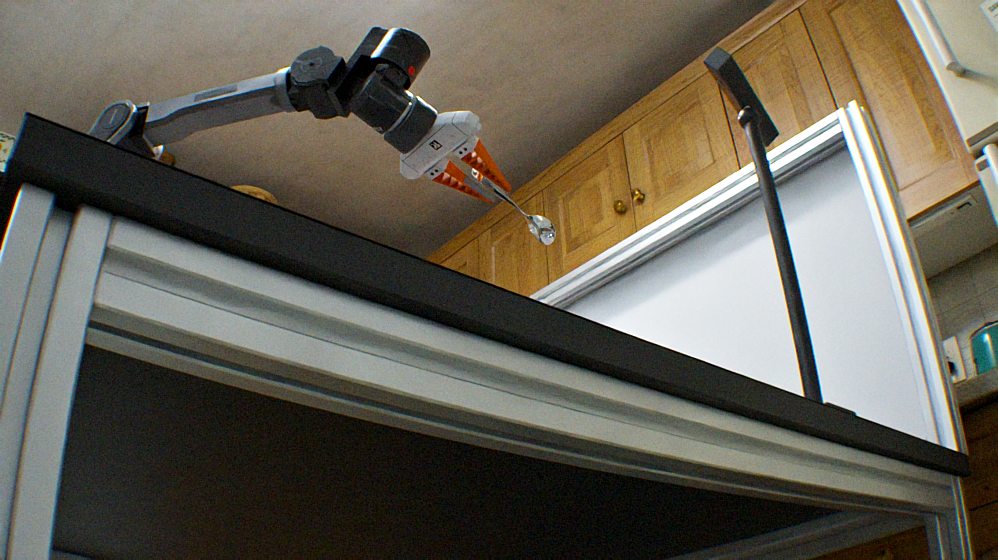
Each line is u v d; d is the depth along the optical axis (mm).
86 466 709
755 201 1312
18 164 303
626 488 756
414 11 2301
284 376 377
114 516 914
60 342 296
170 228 349
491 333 447
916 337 961
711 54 871
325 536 949
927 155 1552
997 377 1013
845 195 1161
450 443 616
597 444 475
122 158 338
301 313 384
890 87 1678
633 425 496
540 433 454
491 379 453
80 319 306
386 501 782
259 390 394
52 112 2586
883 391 1010
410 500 778
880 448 700
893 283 1007
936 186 1514
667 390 529
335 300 396
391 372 398
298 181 3016
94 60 2384
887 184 1065
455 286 437
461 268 3005
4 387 272
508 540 968
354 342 405
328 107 934
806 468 611
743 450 581
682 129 2241
